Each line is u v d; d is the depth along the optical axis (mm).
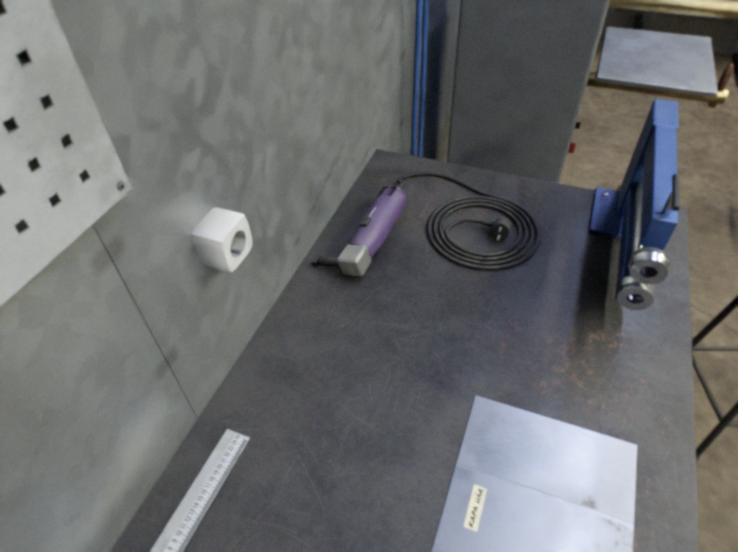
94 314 576
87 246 544
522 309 965
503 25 1374
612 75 1369
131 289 621
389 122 1394
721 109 3107
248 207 825
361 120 1197
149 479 751
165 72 588
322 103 985
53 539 600
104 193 528
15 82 416
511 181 1231
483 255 1057
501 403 832
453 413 825
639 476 747
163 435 757
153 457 747
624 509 715
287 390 865
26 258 463
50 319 523
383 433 806
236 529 717
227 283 821
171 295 696
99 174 516
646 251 795
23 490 543
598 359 884
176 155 639
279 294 1010
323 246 1100
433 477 757
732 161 2749
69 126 472
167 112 607
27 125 434
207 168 703
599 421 807
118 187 541
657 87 1330
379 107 1291
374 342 925
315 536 707
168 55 586
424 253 1075
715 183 2628
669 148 904
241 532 714
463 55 1467
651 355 886
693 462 758
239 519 726
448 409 830
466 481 749
